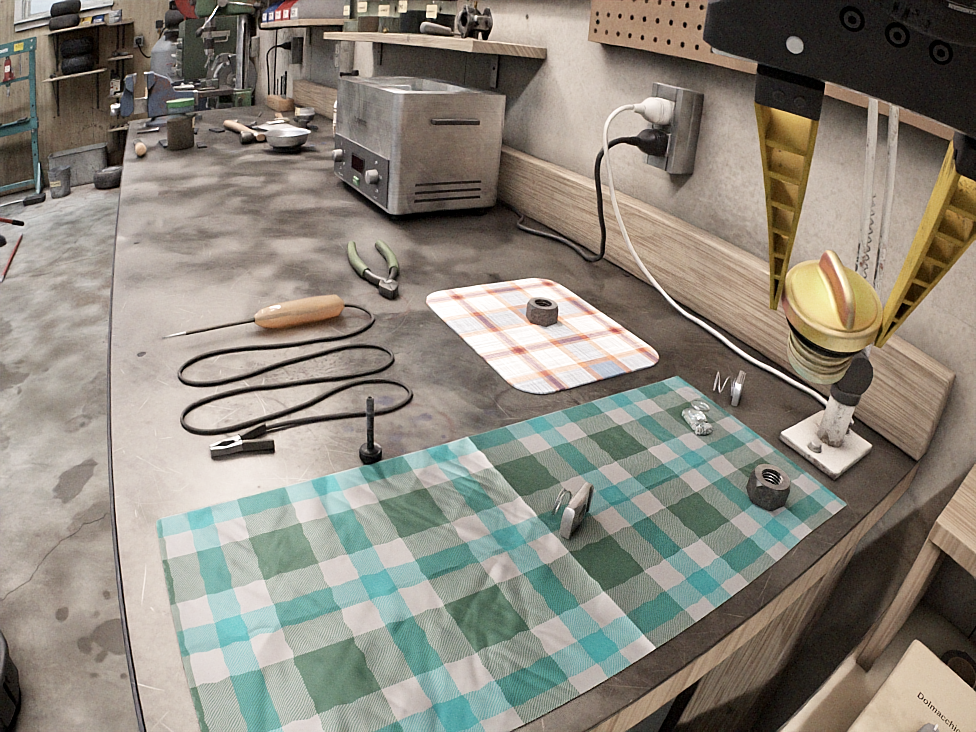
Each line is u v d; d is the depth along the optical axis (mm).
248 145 1453
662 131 740
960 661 438
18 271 2975
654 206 843
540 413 532
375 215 973
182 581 330
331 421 491
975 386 472
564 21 921
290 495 409
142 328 589
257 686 281
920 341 527
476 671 309
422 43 1042
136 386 498
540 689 302
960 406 491
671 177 804
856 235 577
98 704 1047
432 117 894
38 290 2767
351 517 400
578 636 334
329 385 535
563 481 454
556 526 412
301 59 2211
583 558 389
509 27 1051
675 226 765
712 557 396
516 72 1061
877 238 554
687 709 785
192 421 467
